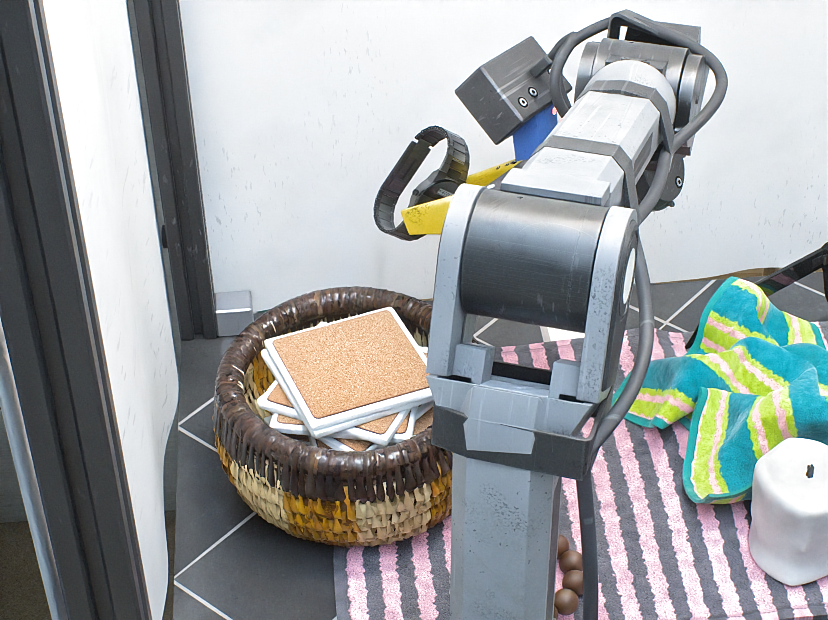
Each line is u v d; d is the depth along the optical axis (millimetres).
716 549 1163
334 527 1134
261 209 1335
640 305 819
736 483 1197
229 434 1152
